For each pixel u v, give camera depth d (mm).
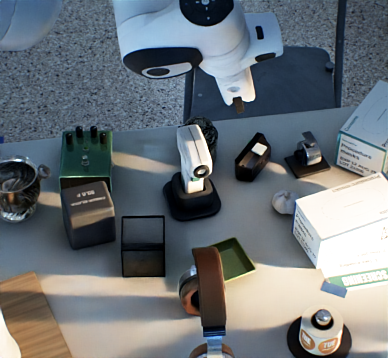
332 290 1793
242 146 2040
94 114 3188
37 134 3122
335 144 2048
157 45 1373
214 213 1907
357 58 3393
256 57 1470
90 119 3172
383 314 1759
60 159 1946
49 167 1993
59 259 1834
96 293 1783
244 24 1401
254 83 2607
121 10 1402
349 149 1961
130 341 1714
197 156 1796
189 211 1906
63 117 3176
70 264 1826
